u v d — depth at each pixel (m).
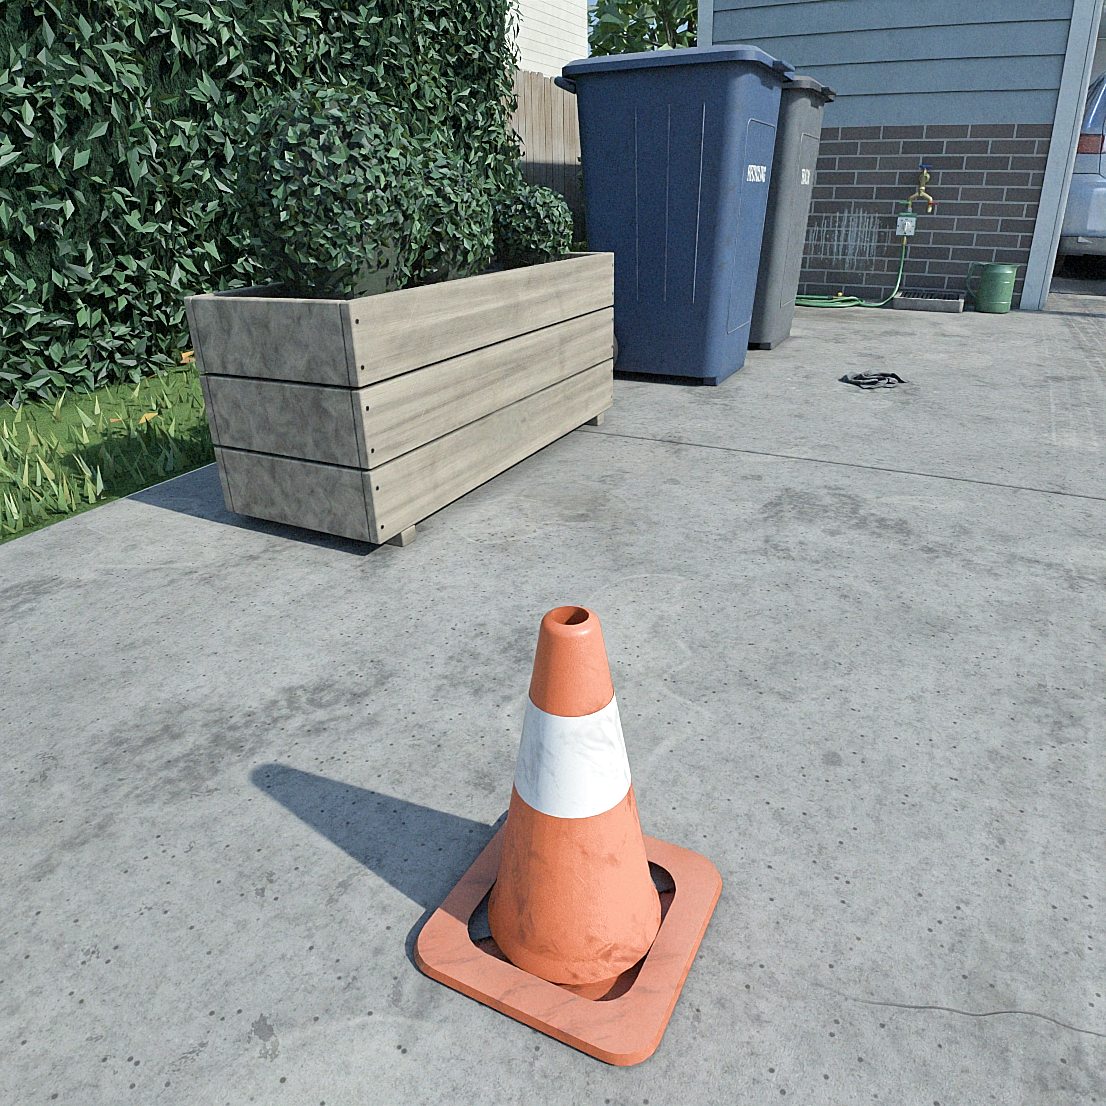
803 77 2.455
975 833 0.728
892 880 0.682
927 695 0.933
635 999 0.574
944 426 1.978
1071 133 3.532
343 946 0.636
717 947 0.627
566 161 8.486
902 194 3.990
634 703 0.937
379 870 0.711
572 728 0.531
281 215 1.178
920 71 3.735
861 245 4.182
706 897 0.659
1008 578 1.204
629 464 1.748
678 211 2.199
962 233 3.932
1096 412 2.088
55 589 1.250
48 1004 0.584
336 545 1.383
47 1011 0.578
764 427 1.994
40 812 0.781
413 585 1.234
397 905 0.674
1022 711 0.897
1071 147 3.552
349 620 1.137
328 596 1.207
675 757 0.845
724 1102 0.514
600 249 2.357
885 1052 0.540
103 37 2.467
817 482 1.617
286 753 0.865
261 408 1.309
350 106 1.183
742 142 2.073
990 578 1.206
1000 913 0.643
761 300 2.841
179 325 3.025
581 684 0.523
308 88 1.175
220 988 0.600
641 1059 0.539
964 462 1.716
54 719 0.927
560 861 0.562
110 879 0.701
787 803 0.776
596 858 0.563
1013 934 0.624
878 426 1.986
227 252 3.019
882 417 2.063
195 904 0.676
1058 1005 0.563
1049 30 3.424
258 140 1.180
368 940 0.641
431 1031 0.567
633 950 0.602
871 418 2.056
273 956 0.627
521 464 1.766
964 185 3.841
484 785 0.813
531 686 0.548
